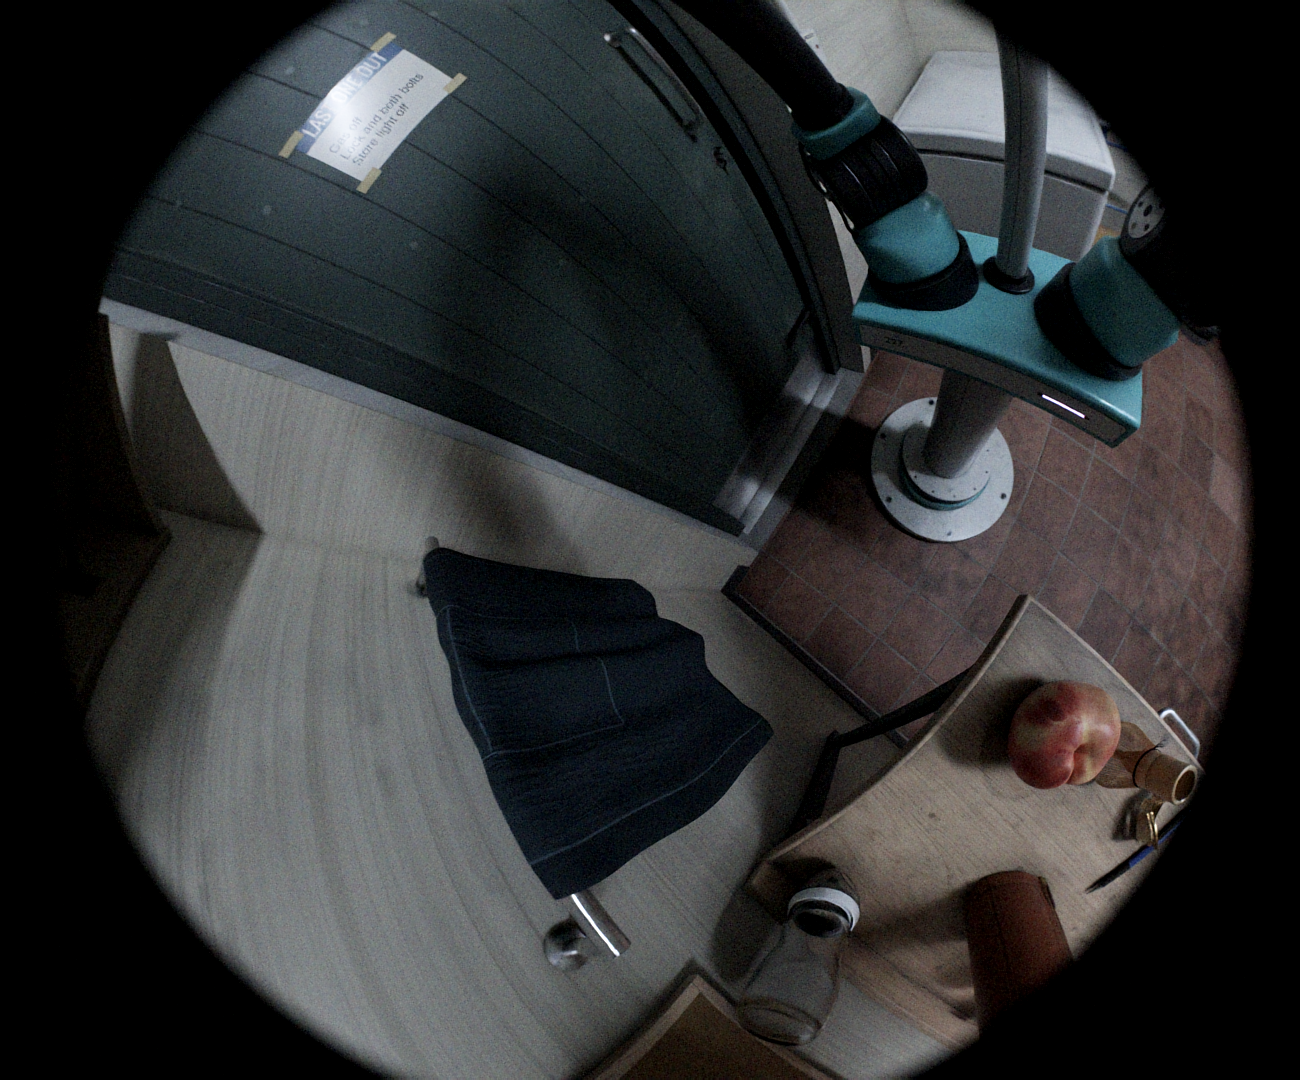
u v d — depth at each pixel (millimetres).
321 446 253
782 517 1224
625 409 693
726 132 375
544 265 420
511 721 209
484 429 488
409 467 343
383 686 227
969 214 355
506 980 70
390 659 257
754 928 159
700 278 603
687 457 912
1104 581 393
